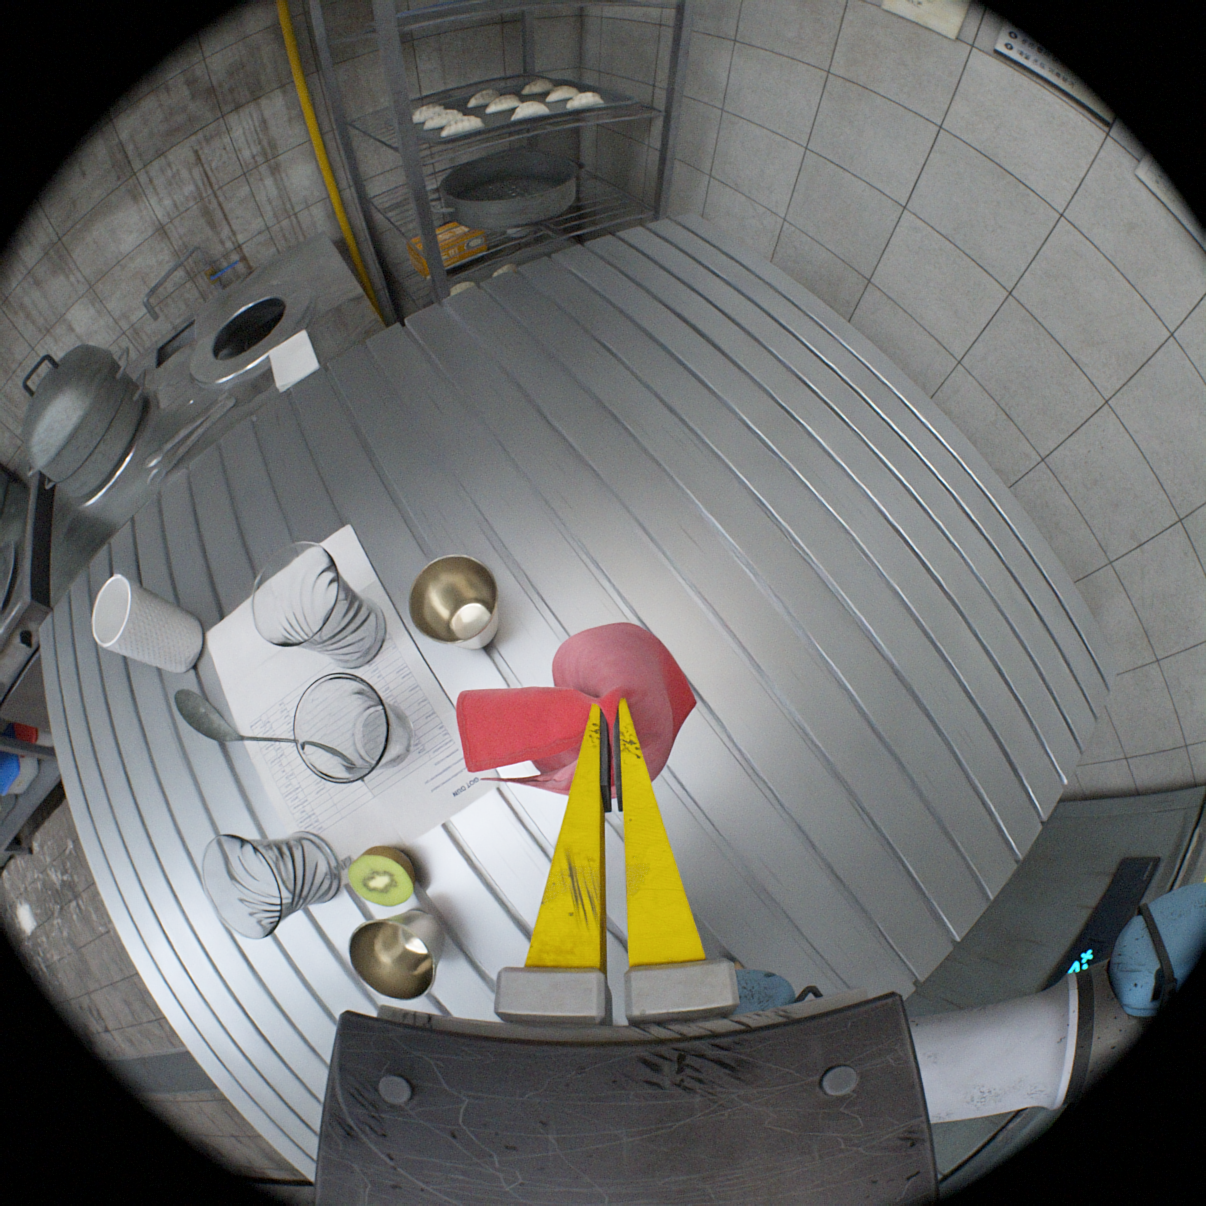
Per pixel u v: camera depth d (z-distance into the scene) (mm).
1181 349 290
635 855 102
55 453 496
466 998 319
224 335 811
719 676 426
